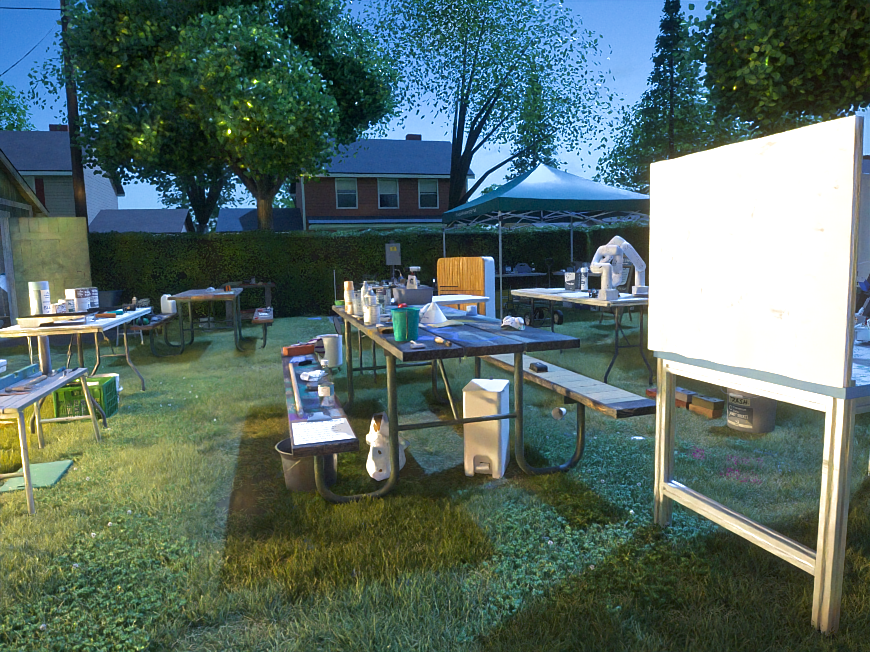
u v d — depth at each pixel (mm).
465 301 5054
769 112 8226
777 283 1582
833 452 1482
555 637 1578
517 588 1790
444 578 1850
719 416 3669
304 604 1782
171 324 10295
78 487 2687
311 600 1770
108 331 9706
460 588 1798
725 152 1705
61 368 3232
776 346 1601
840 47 6300
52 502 2487
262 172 10008
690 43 7563
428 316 2930
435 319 2914
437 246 12224
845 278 1390
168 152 10420
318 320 10172
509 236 12653
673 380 2084
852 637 1478
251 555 2068
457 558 1971
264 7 11706
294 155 9674
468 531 2159
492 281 6626
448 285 6361
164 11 10268
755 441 3076
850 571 1810
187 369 5720
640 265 4527
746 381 1727
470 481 2717
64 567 2025
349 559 1989
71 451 3200
